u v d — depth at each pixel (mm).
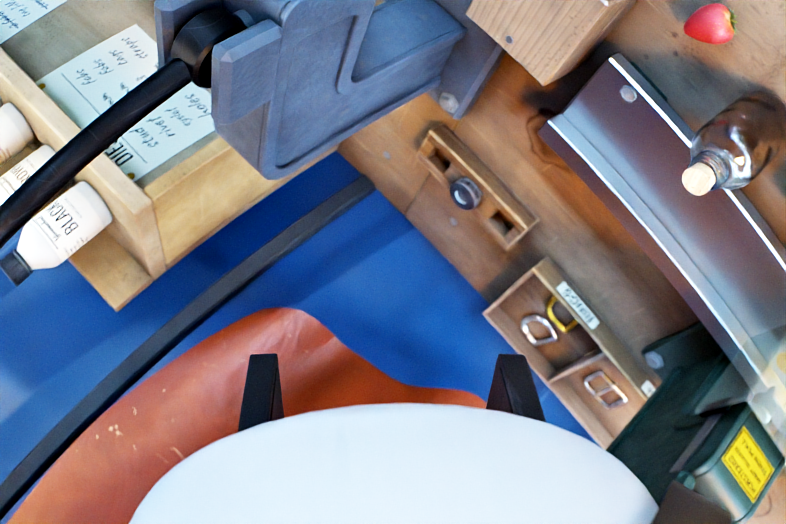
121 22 493
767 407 364
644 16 276
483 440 61
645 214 369
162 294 616
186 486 60
